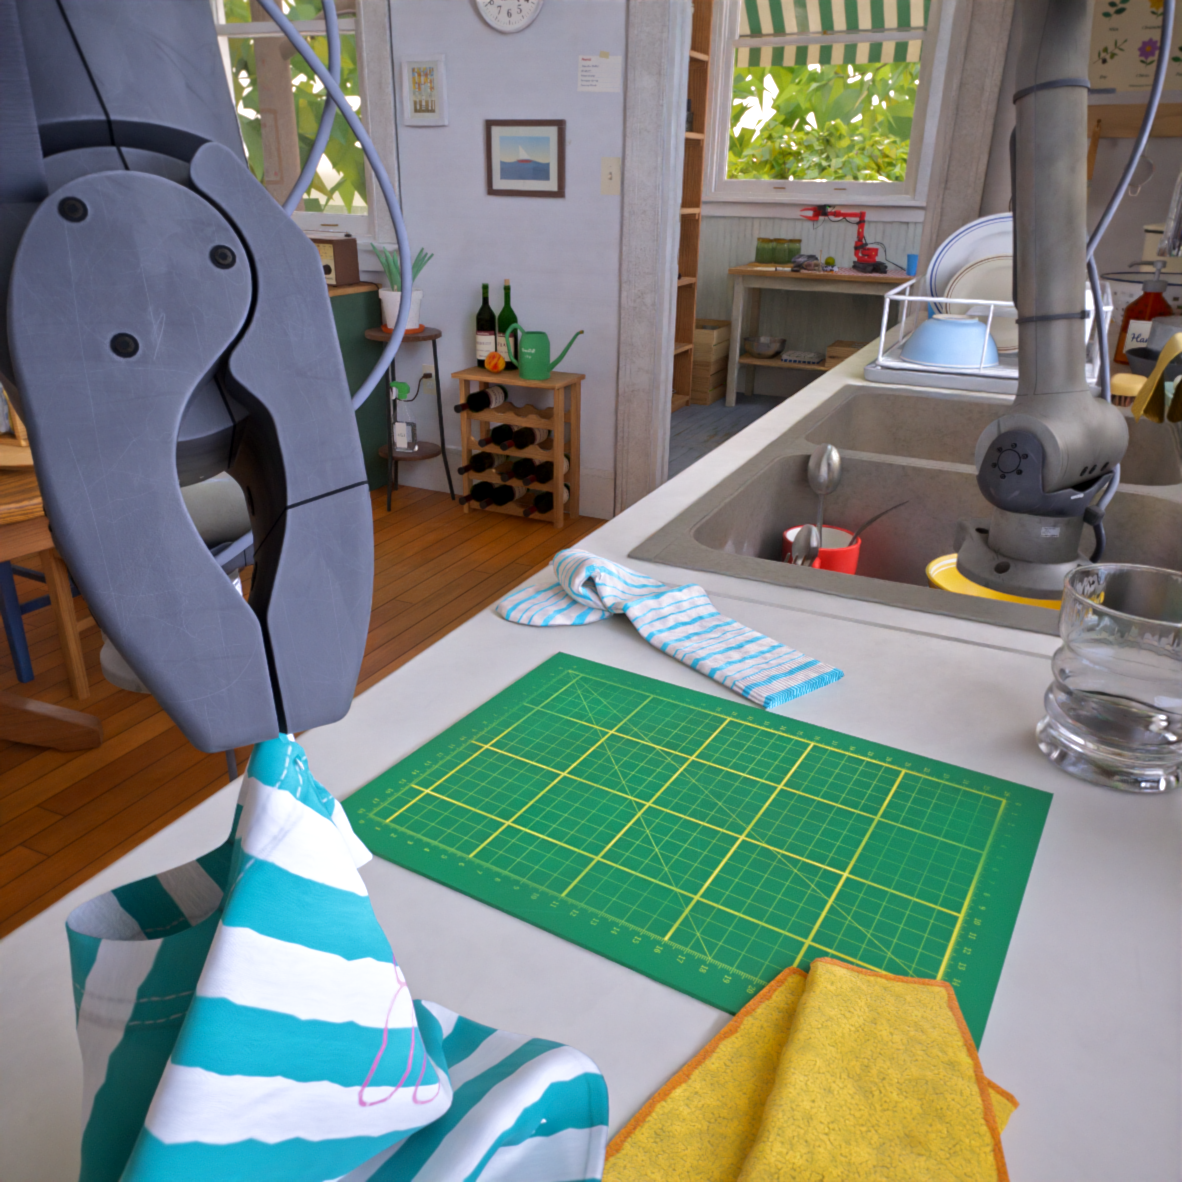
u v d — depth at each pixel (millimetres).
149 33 220
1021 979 394
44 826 1964
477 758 528
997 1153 319
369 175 3718
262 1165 249
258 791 235
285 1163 254
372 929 255
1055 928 421
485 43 3356
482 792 500
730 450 1147
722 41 5459
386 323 3910
